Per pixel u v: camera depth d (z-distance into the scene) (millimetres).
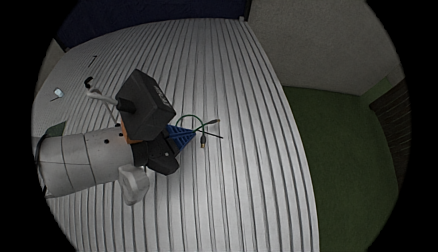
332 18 606
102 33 564
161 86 379
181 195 264
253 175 285
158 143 190
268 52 989
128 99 105
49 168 53
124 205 225
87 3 335
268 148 318
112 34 567
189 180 270
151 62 443
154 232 210
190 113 344
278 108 376
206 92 379
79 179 79
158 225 219
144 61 436
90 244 160
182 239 211
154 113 97
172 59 446
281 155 311
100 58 452
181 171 288
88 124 301
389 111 1123
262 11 656
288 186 277
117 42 512
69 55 488
